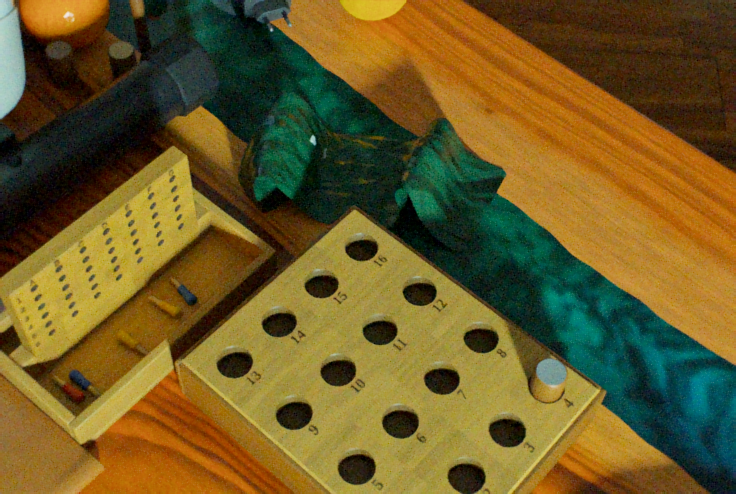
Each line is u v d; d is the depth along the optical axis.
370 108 1.040
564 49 2.155
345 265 0.874
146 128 0.971
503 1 2.225
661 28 2.194
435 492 0.768
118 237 0.835
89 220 0.809
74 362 0.871
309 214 0.953
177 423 0.851
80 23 1.020
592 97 1.056
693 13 2.220
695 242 0.964
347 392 0.810
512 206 0.980
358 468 0.794
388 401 0.807
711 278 0.943
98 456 0.834
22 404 0.842
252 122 1.026
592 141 1.025
